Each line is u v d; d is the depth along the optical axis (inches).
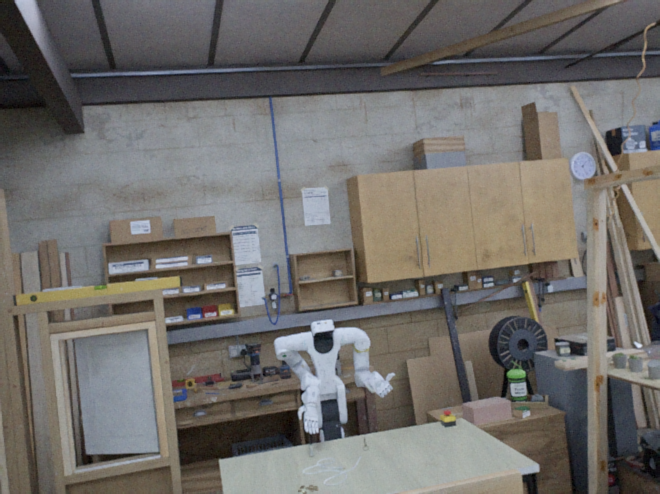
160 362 132.85
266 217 203.85
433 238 203.77
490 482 102.06
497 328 207.29
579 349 179.82
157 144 196.23
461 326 219.23
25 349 182.03
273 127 202.63
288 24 177.23
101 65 190.33
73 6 152.81
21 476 126.38
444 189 204.91
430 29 193.45
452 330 208.59
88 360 139.28
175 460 133.29
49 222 188.67
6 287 126.20
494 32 187.39
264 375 196.04
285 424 202.03
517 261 210.65
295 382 183.18
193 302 197.73
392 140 214.29
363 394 194.49
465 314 219.65
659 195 223.90
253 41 185.97
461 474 117.48
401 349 213.97
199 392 183.47
